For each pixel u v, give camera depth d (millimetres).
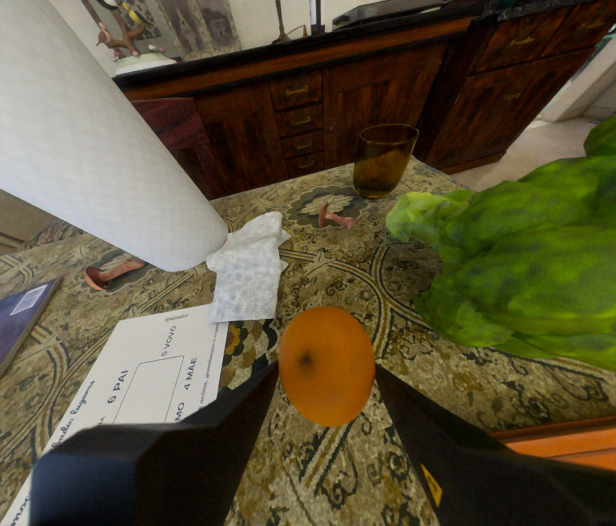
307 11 835
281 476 96
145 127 137
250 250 165
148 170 135
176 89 656
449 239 85
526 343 78
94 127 104
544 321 59
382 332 136
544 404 100
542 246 55
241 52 614
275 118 838
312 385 72
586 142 61
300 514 87
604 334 56
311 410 72
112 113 112
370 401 111
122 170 121
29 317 188
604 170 54
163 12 539
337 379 71
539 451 82
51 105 90
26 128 87
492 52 854
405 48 740
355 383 72
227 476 54
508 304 61
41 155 95
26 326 182
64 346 166
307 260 193
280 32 787
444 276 91
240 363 136
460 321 84
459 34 750
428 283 157
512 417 98
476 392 107
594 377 104
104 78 111
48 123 91
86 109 100
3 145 87
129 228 143
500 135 1322
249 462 101
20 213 1032
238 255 161
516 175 1387
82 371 149
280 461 100
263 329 150
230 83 680
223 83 677
